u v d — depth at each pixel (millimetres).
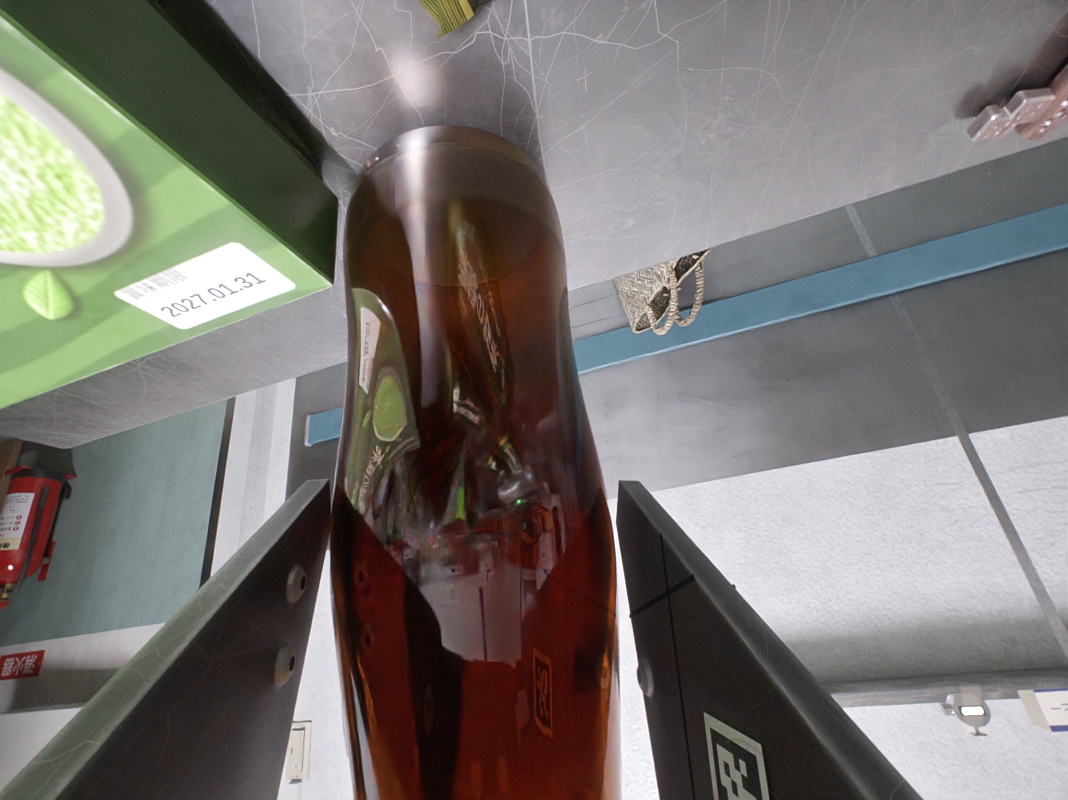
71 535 1849
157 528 1698
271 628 74
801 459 1065
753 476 1088
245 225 100
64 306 117
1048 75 129
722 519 1080
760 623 60
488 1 90
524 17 103
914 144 145
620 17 105
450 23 96
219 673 59
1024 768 796
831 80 123
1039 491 908
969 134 138
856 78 124
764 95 125
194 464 1744
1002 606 872
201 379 223
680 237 171
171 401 239
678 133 133
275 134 113
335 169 132
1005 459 942
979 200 1119
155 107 84
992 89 131
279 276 115
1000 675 806
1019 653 844
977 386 997
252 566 68
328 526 102
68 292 113
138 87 82
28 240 98
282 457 1606
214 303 121
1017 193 1095
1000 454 947
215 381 226
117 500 1825
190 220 98
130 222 97
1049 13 114
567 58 112
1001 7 112
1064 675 754
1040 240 1029
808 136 138
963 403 996
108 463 1920
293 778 1216
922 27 114
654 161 140
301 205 116
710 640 64
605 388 1285
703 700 66
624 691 1033
